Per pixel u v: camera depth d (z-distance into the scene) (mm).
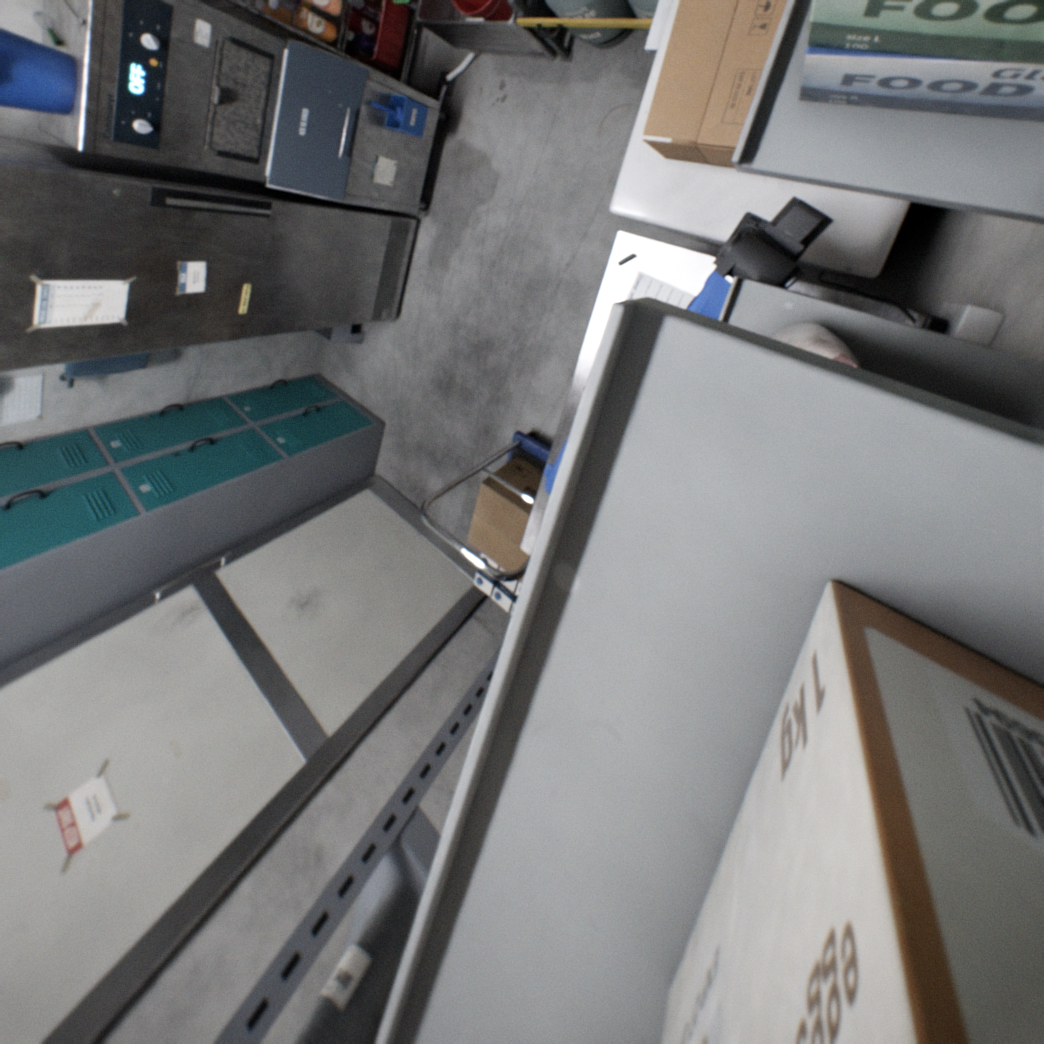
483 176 2239
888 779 59
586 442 121
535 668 139
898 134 230
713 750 111
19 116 1557
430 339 2461
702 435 111
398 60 2305
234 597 1794
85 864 1088
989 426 84
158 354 2176
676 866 116
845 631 82
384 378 2675
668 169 938
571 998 134
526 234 2106
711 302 540
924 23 157
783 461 101
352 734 1461
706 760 112
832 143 245
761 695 105
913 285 855
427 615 1931
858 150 239
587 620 129
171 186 1443
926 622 88
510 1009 147
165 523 1717
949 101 206
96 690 1408
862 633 82
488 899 151
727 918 92
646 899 121
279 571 1951
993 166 212
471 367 2305
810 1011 54
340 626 1792
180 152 1524
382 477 2703
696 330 111
